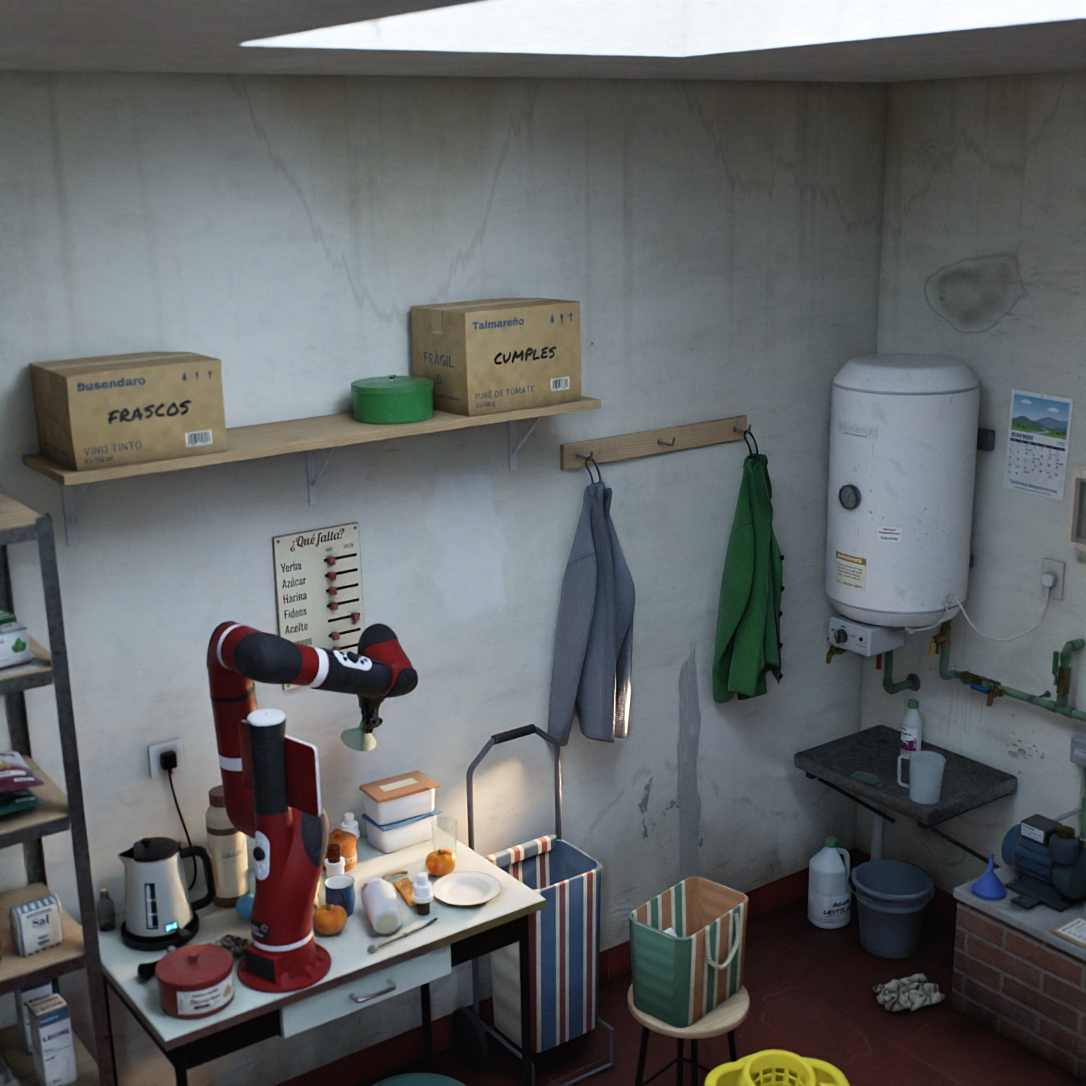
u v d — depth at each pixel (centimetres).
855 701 503.0
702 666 455.9
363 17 203.1
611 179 396.6
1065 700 426.4
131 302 326.4
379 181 356.0
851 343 464.9
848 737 487.2
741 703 469.7
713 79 405.6
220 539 351.0
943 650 453.0
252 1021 317.9
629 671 418.5
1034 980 413.0
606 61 314.1
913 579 428.0
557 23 282.5
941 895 490.1
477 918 348.2
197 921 345.1
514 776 420.4
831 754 482.7
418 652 391.7
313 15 198.7
